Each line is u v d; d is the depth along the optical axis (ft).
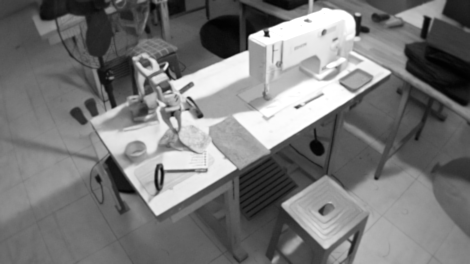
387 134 7.513
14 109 8.563
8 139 7.608
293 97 4.435
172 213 3.272
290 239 5.647
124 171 3.545
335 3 6.998
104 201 6.263
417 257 5.170
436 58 4.332
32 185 6.504
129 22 11.213
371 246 5.443
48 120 8.124
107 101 8.624
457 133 7.484
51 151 7.277
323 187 4.623
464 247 5.144
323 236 4.052
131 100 3.984
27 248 5.342
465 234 5.356
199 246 5.580
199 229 5.832
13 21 14.398
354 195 6.284
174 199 3.275
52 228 5.737
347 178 6.601
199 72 4.923
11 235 5.510
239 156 3.676
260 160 3.777
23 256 5.197
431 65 4.538
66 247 5.455
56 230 5.711
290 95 4.468
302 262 5.311
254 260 5.372
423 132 7.538
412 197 6.158
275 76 4.081
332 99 4.406
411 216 5.830
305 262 5.308
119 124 4.112
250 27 9.717
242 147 3.774
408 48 4.913
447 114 7.786
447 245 5.251
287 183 6.254
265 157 3.810
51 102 8.708
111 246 5.536
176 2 13.045
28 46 11.667
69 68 10.028
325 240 4.003
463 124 7.735
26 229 5.661
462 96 4.274
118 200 5.915
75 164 6.978
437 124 7.746
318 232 4.098
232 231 4.936
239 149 3.752
